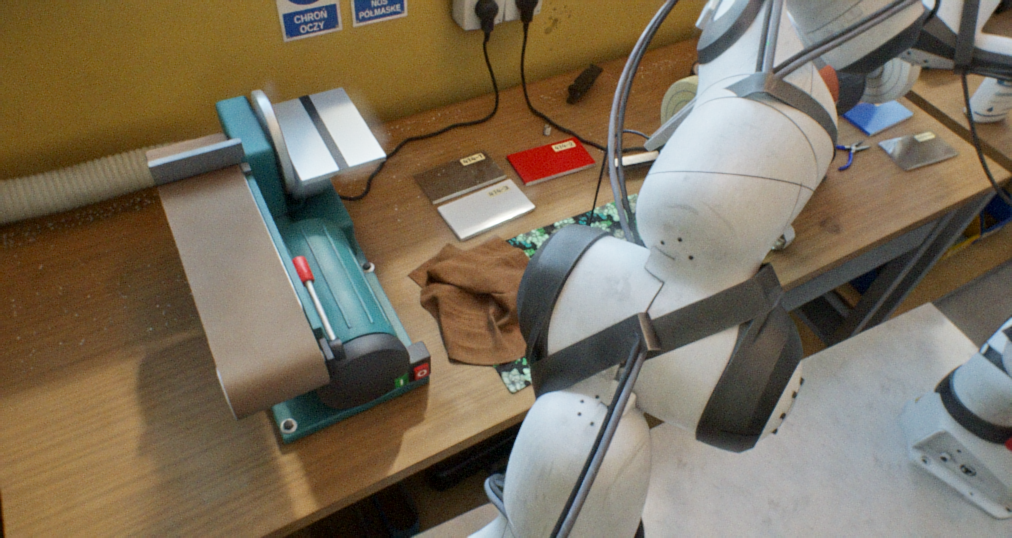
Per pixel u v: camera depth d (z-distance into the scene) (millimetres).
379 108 1344
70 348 973
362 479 889
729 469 1142
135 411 921
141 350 980
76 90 1030
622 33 1541
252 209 854
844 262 1247
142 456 883
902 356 1322
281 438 915
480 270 1084
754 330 455
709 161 459
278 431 921
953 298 2362
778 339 458
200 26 1056
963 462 1136
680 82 1107
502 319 1060
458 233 1165
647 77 1521
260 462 891
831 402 1242
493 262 1109
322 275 917
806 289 1348
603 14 1470
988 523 1122
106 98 1061
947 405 1124
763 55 499
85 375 948
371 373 881
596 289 495
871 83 1306
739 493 1116
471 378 998
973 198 1384
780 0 515
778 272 1183
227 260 800
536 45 1436
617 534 499
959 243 2157
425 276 1108
